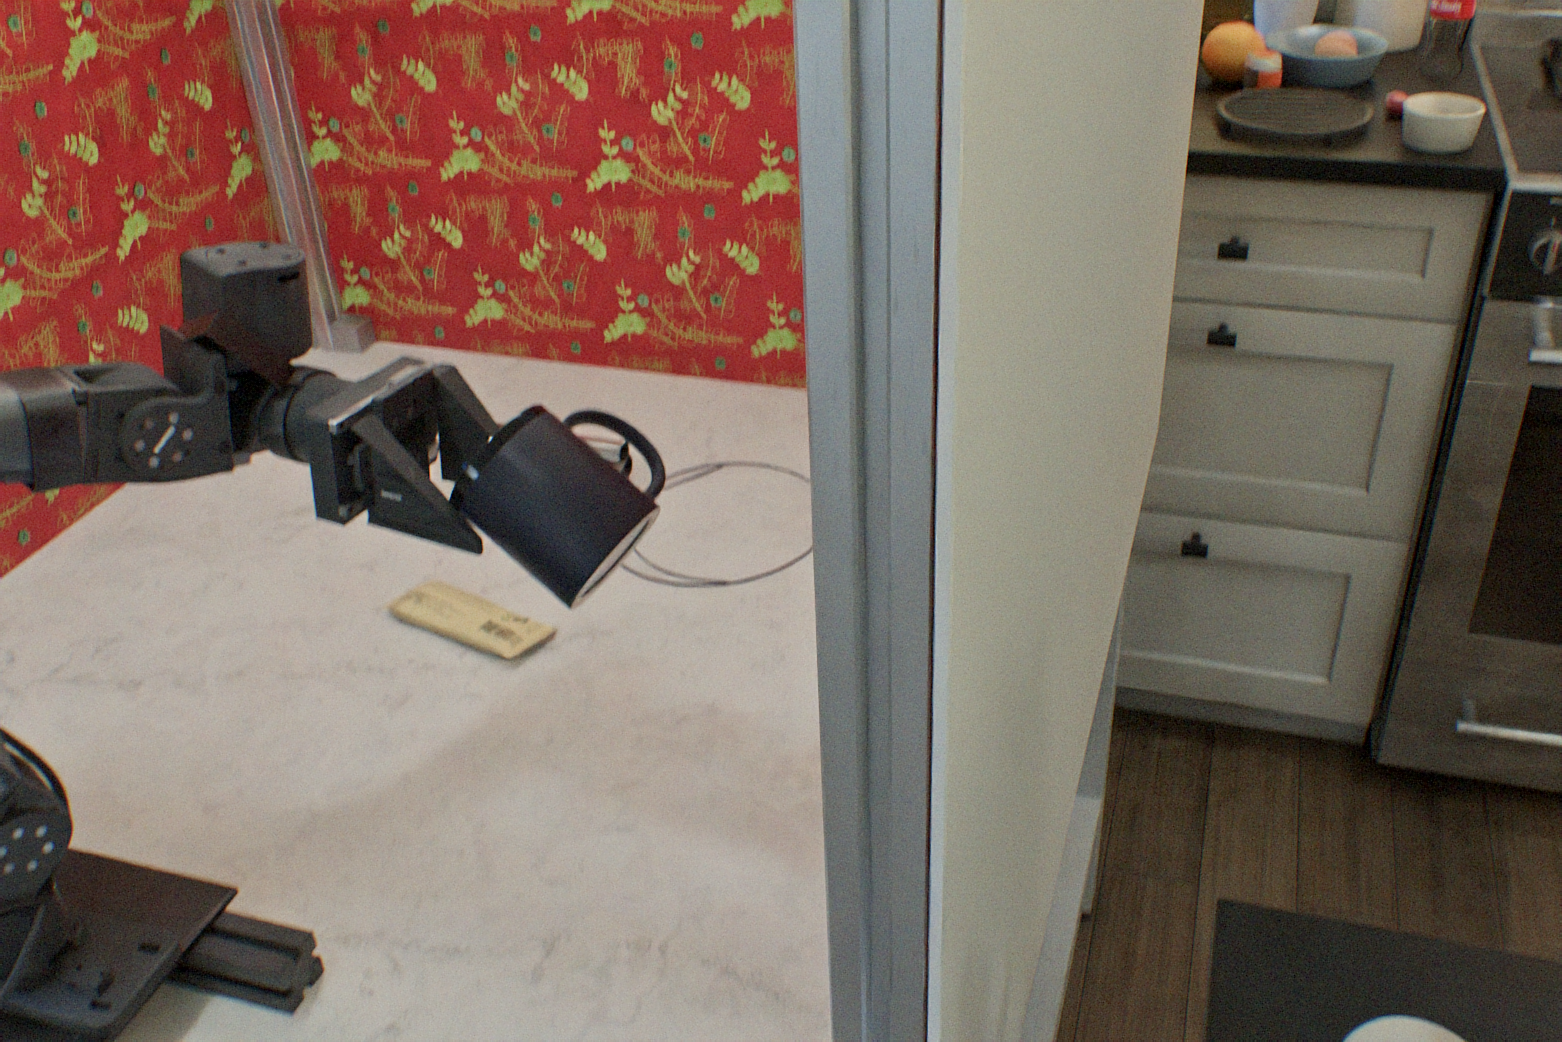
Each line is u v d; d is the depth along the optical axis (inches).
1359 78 73.94
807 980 38.55
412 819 44.28
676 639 51.32
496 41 62.48
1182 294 71.79
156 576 56.07
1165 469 77.17
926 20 14.64
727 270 64.79
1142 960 73.55
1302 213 68.04
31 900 35.37
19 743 36.30
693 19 59.25
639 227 65.04
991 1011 29.24
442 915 40.99
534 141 64.43
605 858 42.57
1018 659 25.74
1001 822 26.56
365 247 70.27
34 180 55.36
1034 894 35.06
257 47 64.50
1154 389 55.73
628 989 38.54
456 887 41.86
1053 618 30.65
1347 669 80.09
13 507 56.48
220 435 34.59
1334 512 75.45
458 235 68.25
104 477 33.37
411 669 50.51
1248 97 71.17
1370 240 68.04
